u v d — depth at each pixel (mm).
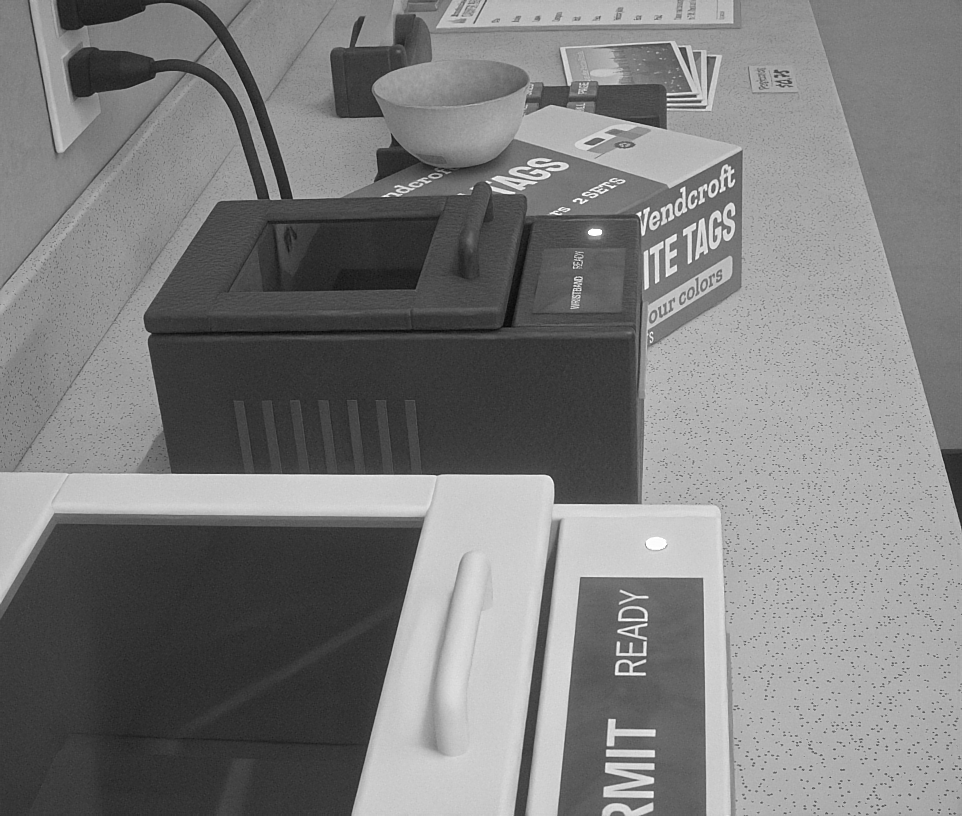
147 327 650
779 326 888
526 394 646
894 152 1719
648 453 778
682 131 1175
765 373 841
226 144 1185
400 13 1320
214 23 871
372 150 1181
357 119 1246
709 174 869
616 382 639
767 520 720
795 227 1007
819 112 1196
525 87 856
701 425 798
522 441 658
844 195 1049
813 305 908
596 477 663
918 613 652
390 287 760
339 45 1433
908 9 1638
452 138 849
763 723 600
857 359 848
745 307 911
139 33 1027
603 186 846
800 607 662
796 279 940
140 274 994
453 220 711
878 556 689
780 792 566
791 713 603
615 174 860
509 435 657
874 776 569
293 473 678
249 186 1133
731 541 707
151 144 1013
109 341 927
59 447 821
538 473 665
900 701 604
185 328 648
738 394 823
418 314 634
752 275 948
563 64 1326
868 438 776
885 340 865
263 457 676
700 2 1473
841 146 1130
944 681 612
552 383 643
